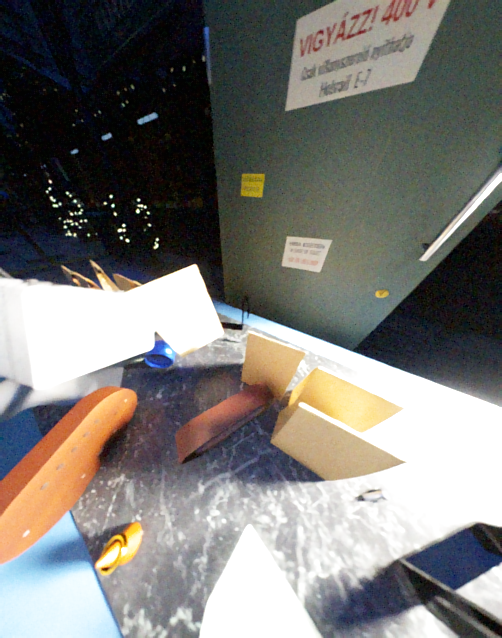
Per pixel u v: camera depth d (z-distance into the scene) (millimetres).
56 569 133
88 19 1187
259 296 561
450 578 130
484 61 155
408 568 130
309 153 272
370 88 201
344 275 364
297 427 153
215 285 2174
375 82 197
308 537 151
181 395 266
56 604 121
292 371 208
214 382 287
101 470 186
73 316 57
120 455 199
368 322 400
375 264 318
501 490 177
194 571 135
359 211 283
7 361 52
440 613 109
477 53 155
